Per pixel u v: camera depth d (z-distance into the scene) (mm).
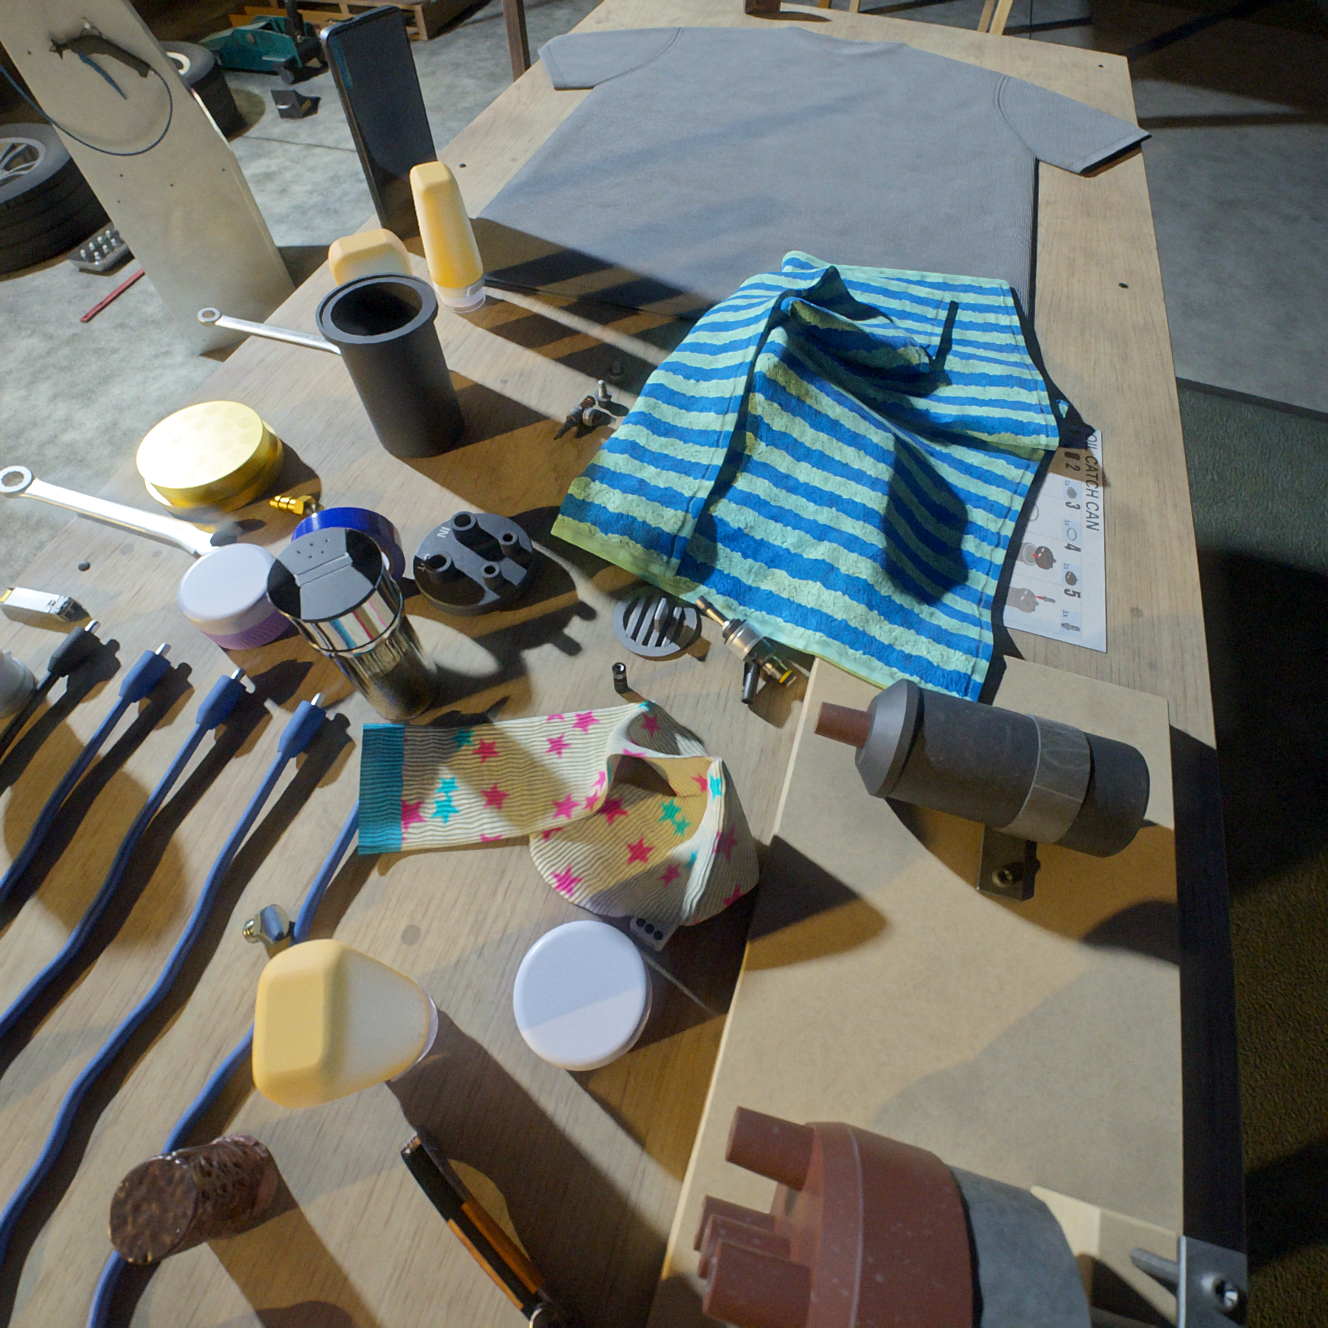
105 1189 275
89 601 425
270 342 556
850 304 557
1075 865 330
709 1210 230
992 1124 276
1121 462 496
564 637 415
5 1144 281
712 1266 179
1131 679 404
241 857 347
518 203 659
